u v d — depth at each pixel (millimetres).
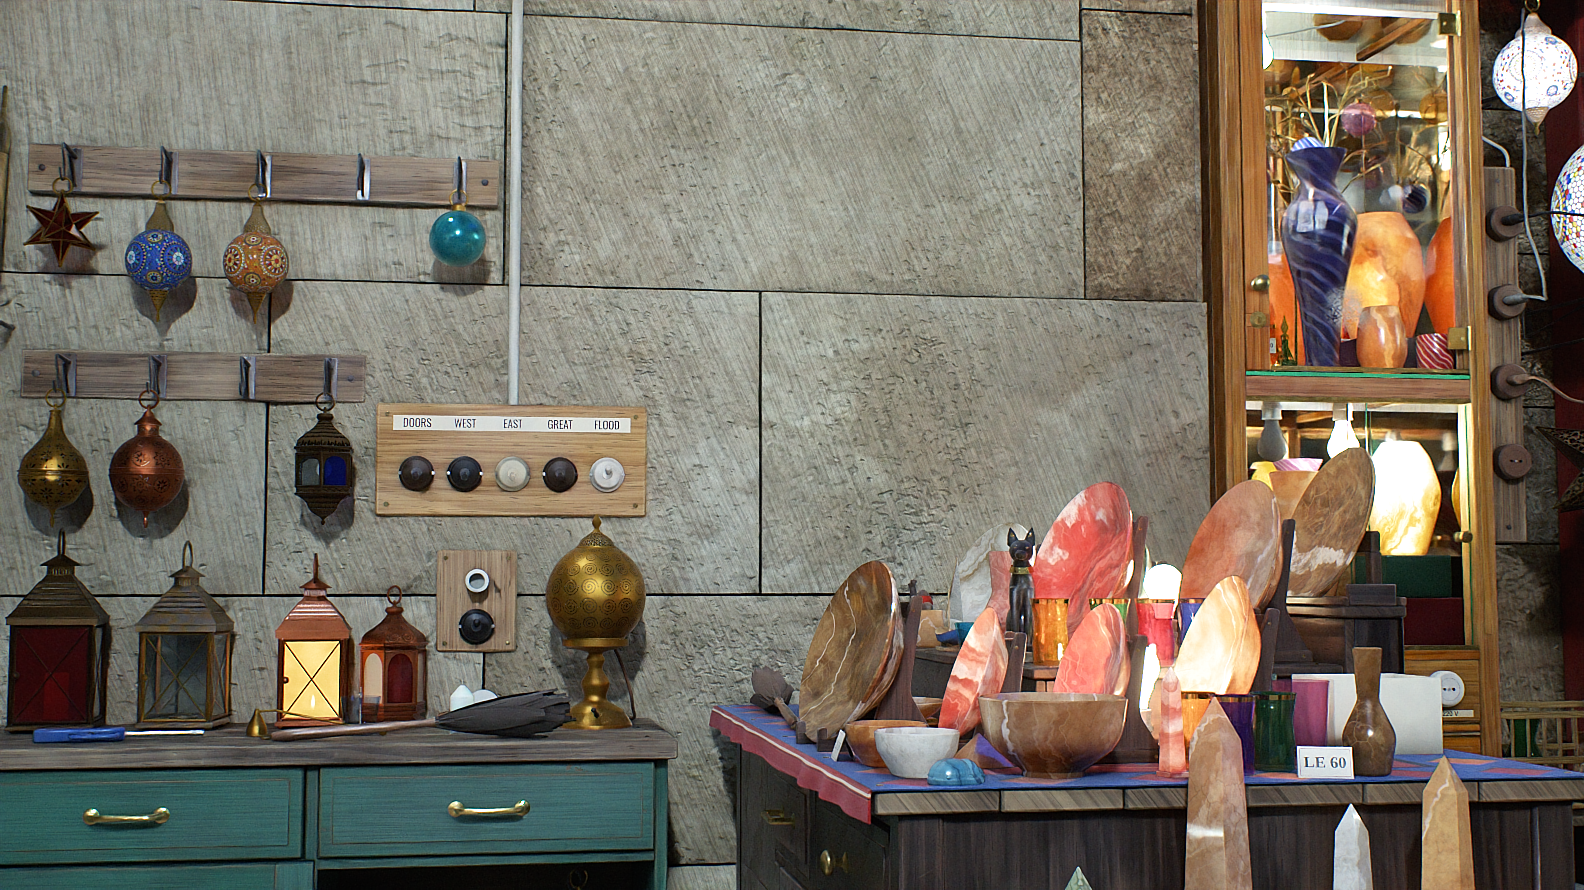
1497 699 3581
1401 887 2074
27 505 3144
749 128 3417
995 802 1983
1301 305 3699
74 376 3165
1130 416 3474
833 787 2138
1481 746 3570
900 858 1979
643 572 3309
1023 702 2031
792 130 3430
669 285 3373
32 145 3187
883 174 3452
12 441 3148
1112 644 2295
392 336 3267
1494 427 3658
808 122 3436
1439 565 3657
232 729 3032
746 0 3441
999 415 3435
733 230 3397
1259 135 3595
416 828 2774
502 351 3296
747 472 3352
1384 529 3685
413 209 3306
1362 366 3664
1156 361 3491
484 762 2803
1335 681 2340
